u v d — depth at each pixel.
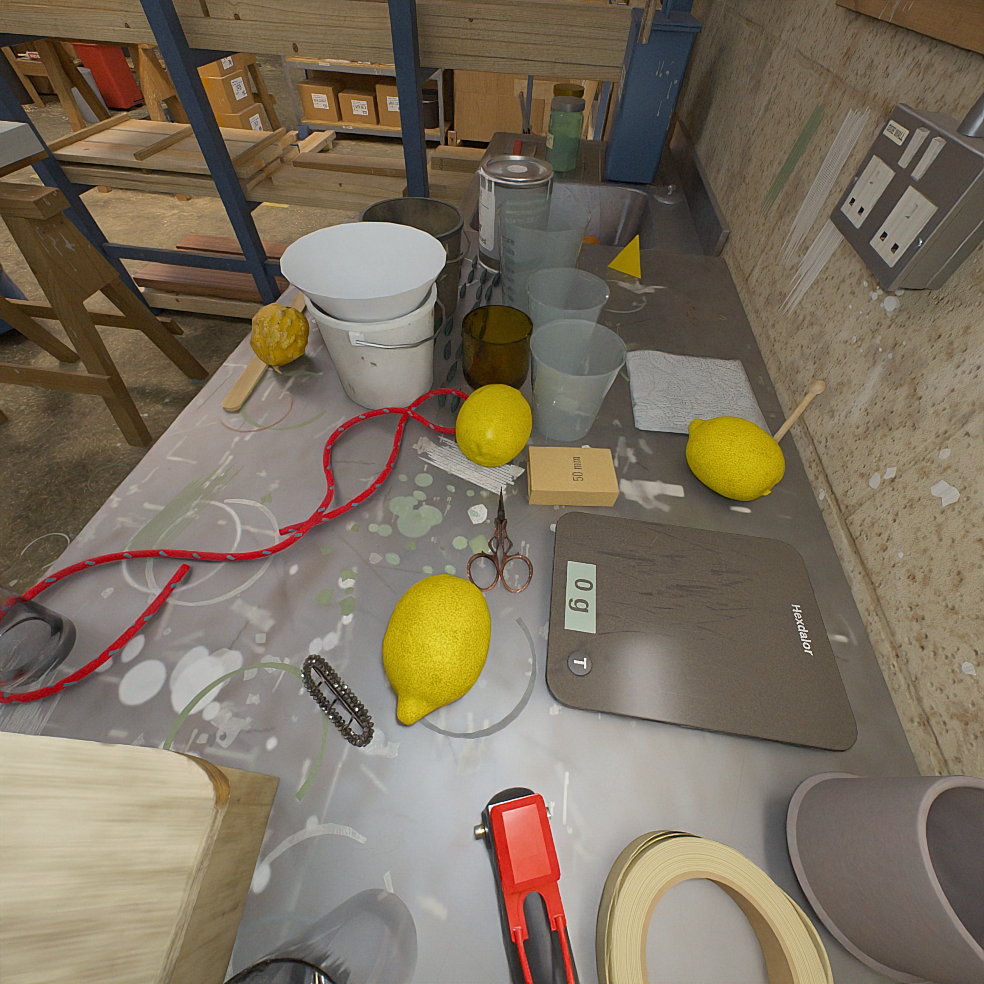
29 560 1.317
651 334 0.607
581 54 1.210
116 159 1.578
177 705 0.306
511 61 1.244
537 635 0.346
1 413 1.640
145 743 0.293
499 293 0.659
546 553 0.391
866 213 0.374
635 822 0.276
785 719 0.299
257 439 0.462
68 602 0.349
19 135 1.132
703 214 0.858
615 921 0.230
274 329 0.493
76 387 1.431
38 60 3.811
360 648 0.335
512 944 0.214
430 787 0.284
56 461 1.550
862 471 0.389
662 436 0.487
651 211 0.946
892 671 0.332
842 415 0.423
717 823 0.278
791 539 0.410
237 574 0.368
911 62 0.399
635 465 0.459
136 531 0.390
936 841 0.246
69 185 1.649
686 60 0.874
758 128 0.701
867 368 0.400
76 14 1.301
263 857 0.260
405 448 0.462
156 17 1.203
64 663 0.321
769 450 0.384
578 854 0.266
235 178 1.542
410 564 0.380
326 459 0.438
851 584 0.383
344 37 1.254
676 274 0.715
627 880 0.241
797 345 0.513
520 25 1.185
